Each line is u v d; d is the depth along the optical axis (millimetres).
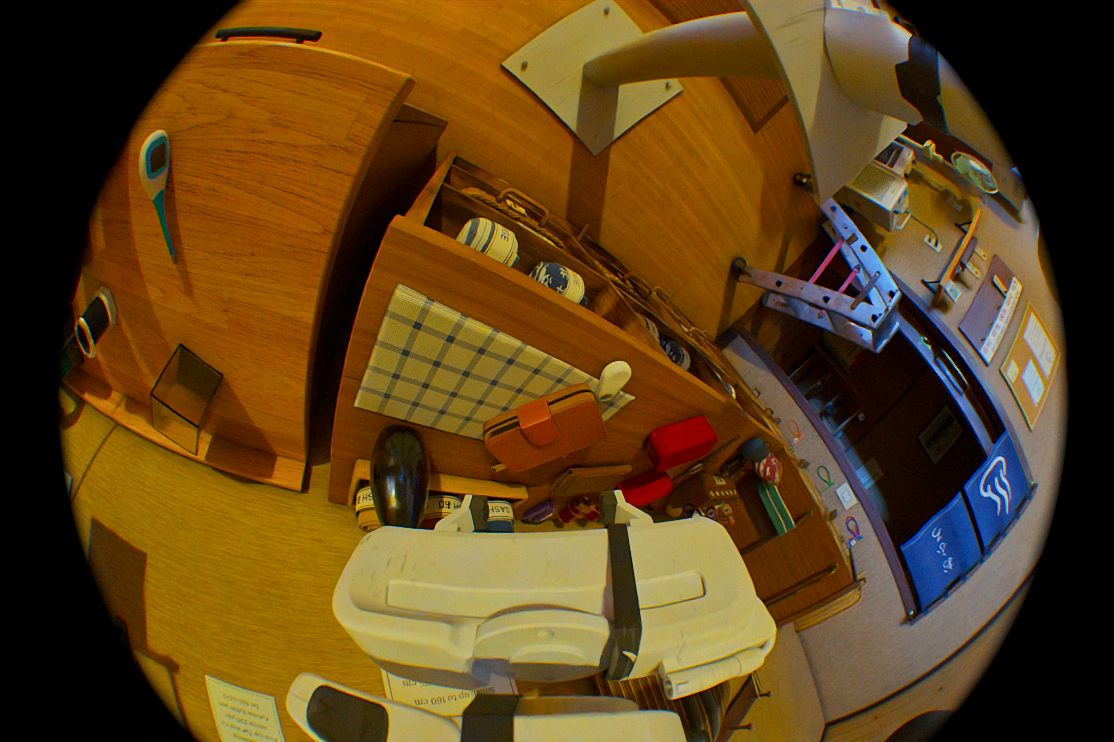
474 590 111
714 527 142
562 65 567
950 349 620
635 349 288
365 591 95
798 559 670
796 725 431
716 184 992
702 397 398
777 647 738
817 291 971
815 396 2343
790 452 958
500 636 85
